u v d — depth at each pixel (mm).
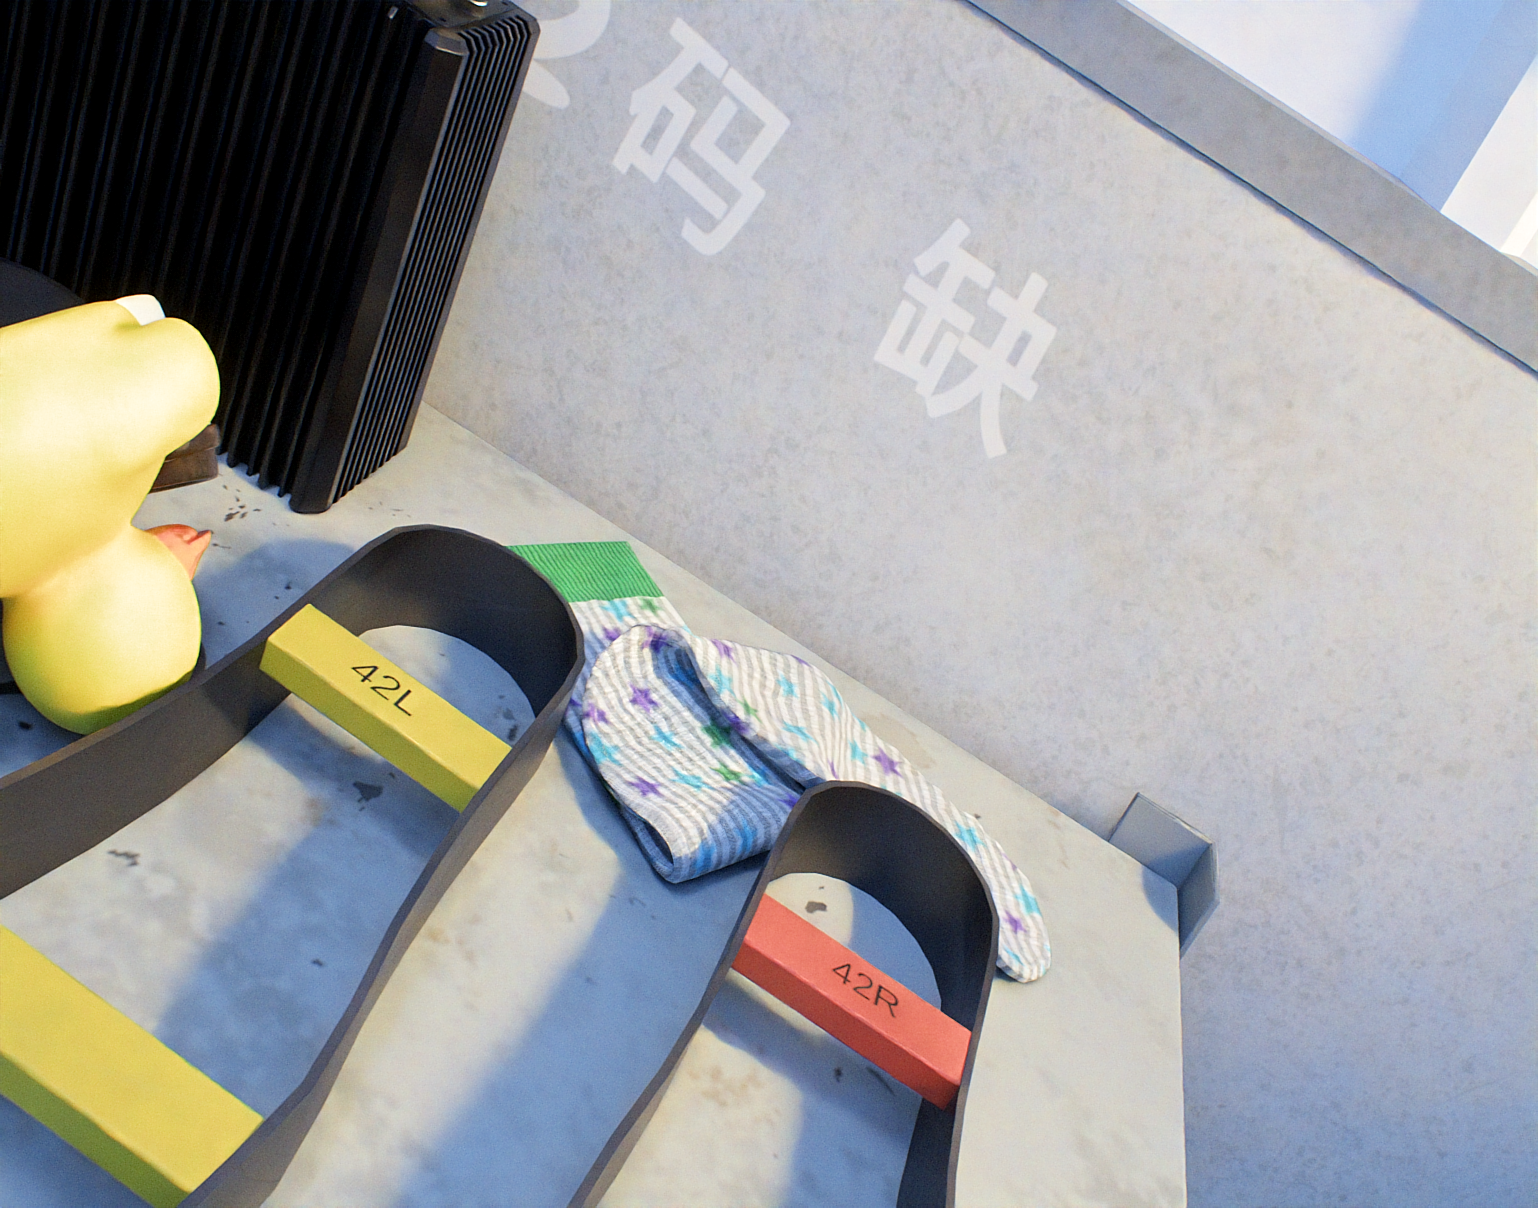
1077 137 496
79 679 343
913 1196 378
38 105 455
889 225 520
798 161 519
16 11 445
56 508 325
